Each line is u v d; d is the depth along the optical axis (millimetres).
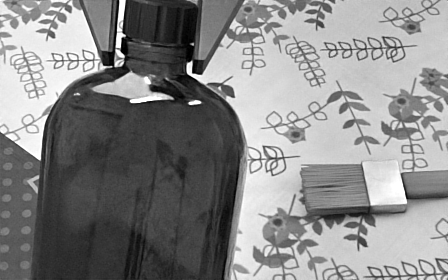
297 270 814
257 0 989
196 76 930
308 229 837
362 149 887
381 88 929
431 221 845
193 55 470
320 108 913
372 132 898
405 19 981
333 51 953
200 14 463
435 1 996
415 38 966
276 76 933
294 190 859
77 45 947
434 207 854
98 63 935
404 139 895
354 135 896
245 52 949
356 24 975
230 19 474
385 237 835
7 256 811
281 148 885
